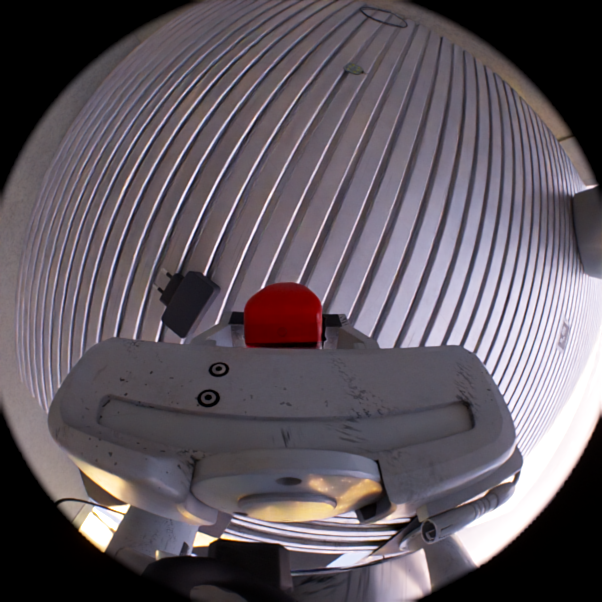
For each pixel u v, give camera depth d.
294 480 0.052
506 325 0.281
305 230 0.254
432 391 0.086
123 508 1.102
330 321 0.147
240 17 0.208
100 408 0.065
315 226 0.255
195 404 0.076
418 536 0.261
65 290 0.243
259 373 0.093
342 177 0.251
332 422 0.078
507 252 0.272
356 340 0.132
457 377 0.092
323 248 0.257
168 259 0.248
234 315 0.147
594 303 0.314
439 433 0.070
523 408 0.304
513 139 0.258
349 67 0.232
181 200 0.244
